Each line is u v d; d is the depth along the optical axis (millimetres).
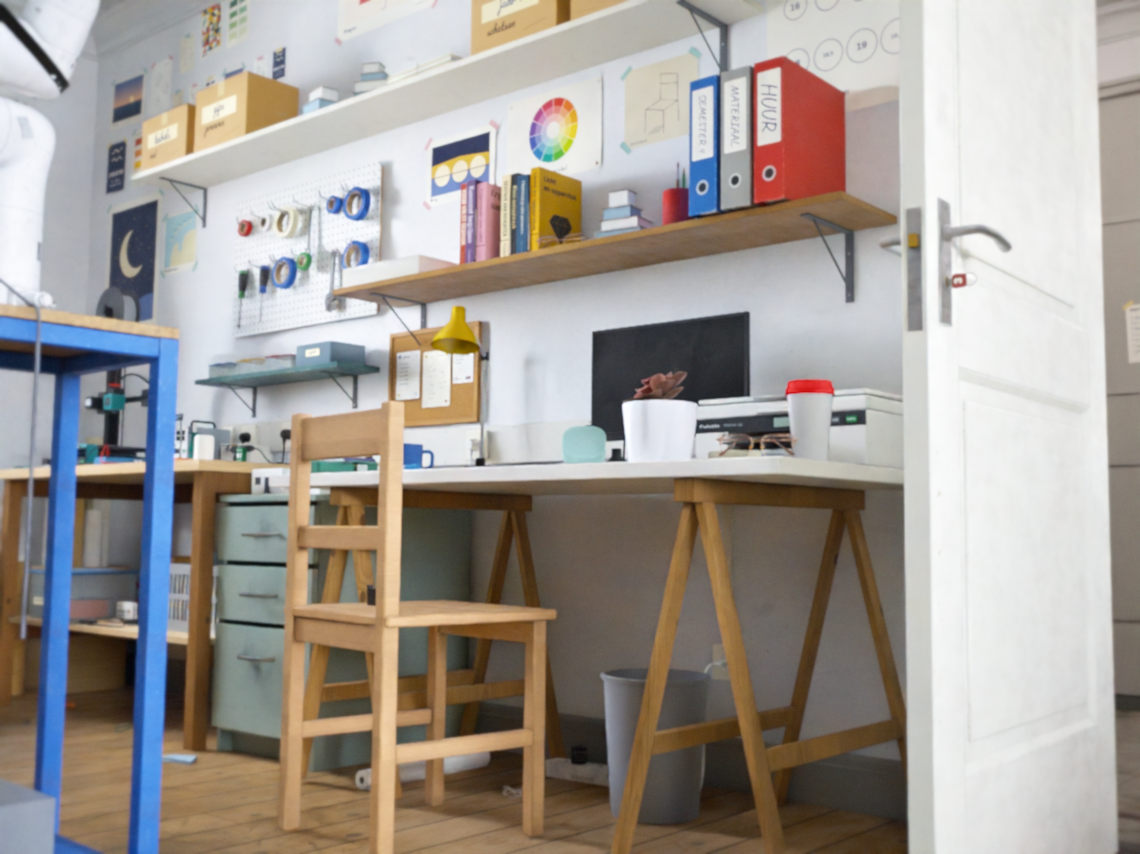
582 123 3382
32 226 1675
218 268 4527
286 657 2489
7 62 1600
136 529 4766
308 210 4149
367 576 2821
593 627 3221
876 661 2688
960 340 1808
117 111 5117
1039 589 2053
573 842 2384
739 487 2292
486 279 3388
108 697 4344
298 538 2502
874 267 2764
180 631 3592
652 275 3182
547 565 3344
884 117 2777
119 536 4846
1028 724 1997
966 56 1899
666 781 2542
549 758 3264
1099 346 2383
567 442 2452
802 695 2676
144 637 1648
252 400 4311
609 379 3053
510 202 3263
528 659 2468
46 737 1829
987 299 1906
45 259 5046
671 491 2907
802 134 2669
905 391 1729
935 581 1691
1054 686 2091
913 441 1716
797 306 2888
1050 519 2116
